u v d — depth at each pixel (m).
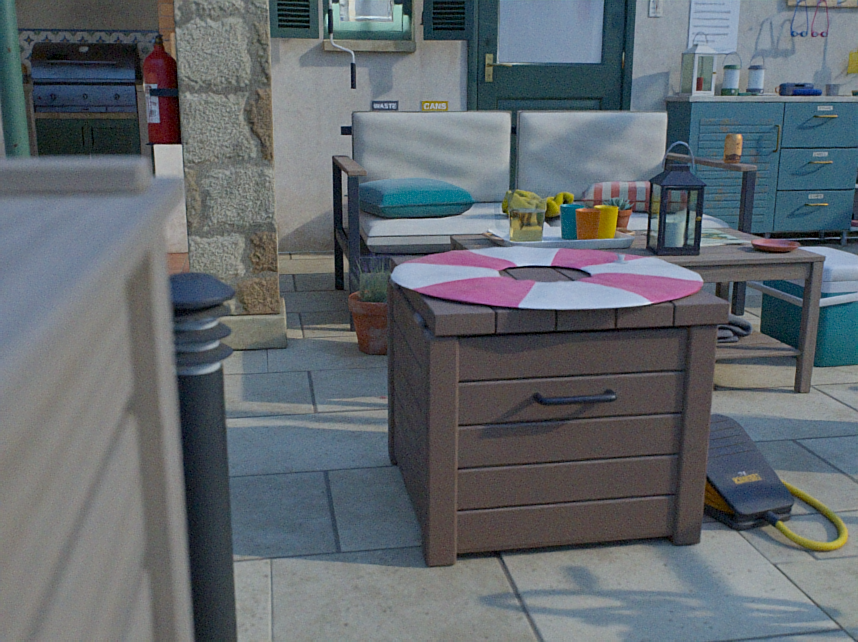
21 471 0.330
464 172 4.028
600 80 5.241
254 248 3.136
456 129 3.979
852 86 5.519
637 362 1.722
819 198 5.304
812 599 1.642
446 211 3.647
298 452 2.299
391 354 2.151
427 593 1.655
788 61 5.410
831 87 5.380
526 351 1.677
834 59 5.458
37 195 0.518
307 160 5.057
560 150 4.082
